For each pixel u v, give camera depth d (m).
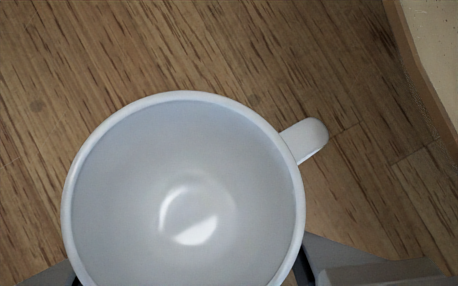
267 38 0.209
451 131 0.100
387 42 0.211
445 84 0.181
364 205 0.199
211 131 0.169
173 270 0.181
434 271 0.118
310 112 0.204
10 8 0.205
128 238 0.177
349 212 0.198
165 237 0.188
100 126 0.141
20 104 0.199
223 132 0.167
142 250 0.180
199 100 0.145
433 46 0.181
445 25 0.201
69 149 0.197
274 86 0.205
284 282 0.193
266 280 0.145
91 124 0.199
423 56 0.166
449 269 0.197
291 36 0.209
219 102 0.144
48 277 0.141
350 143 0.203
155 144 0.173
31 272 0.189
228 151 0.177
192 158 0.185
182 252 0.187
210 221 0.190
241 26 0.209
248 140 0.161
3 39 0.203
